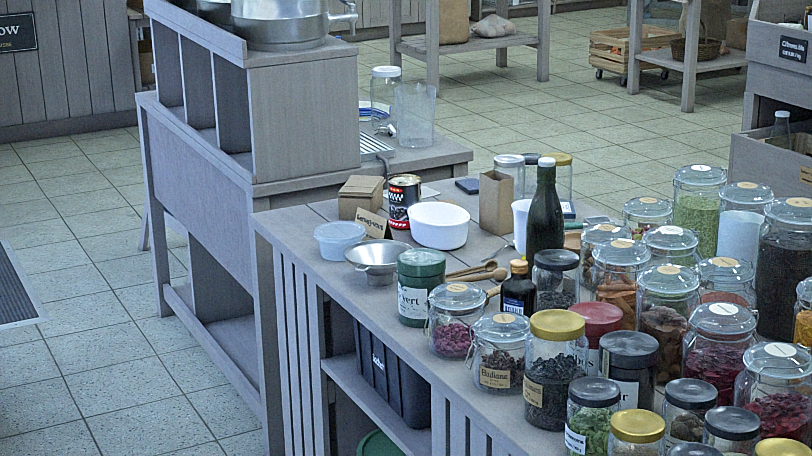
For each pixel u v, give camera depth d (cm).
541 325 172.2
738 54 669.8
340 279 232.6
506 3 746.2
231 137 307.9
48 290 424.4
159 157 369.6
